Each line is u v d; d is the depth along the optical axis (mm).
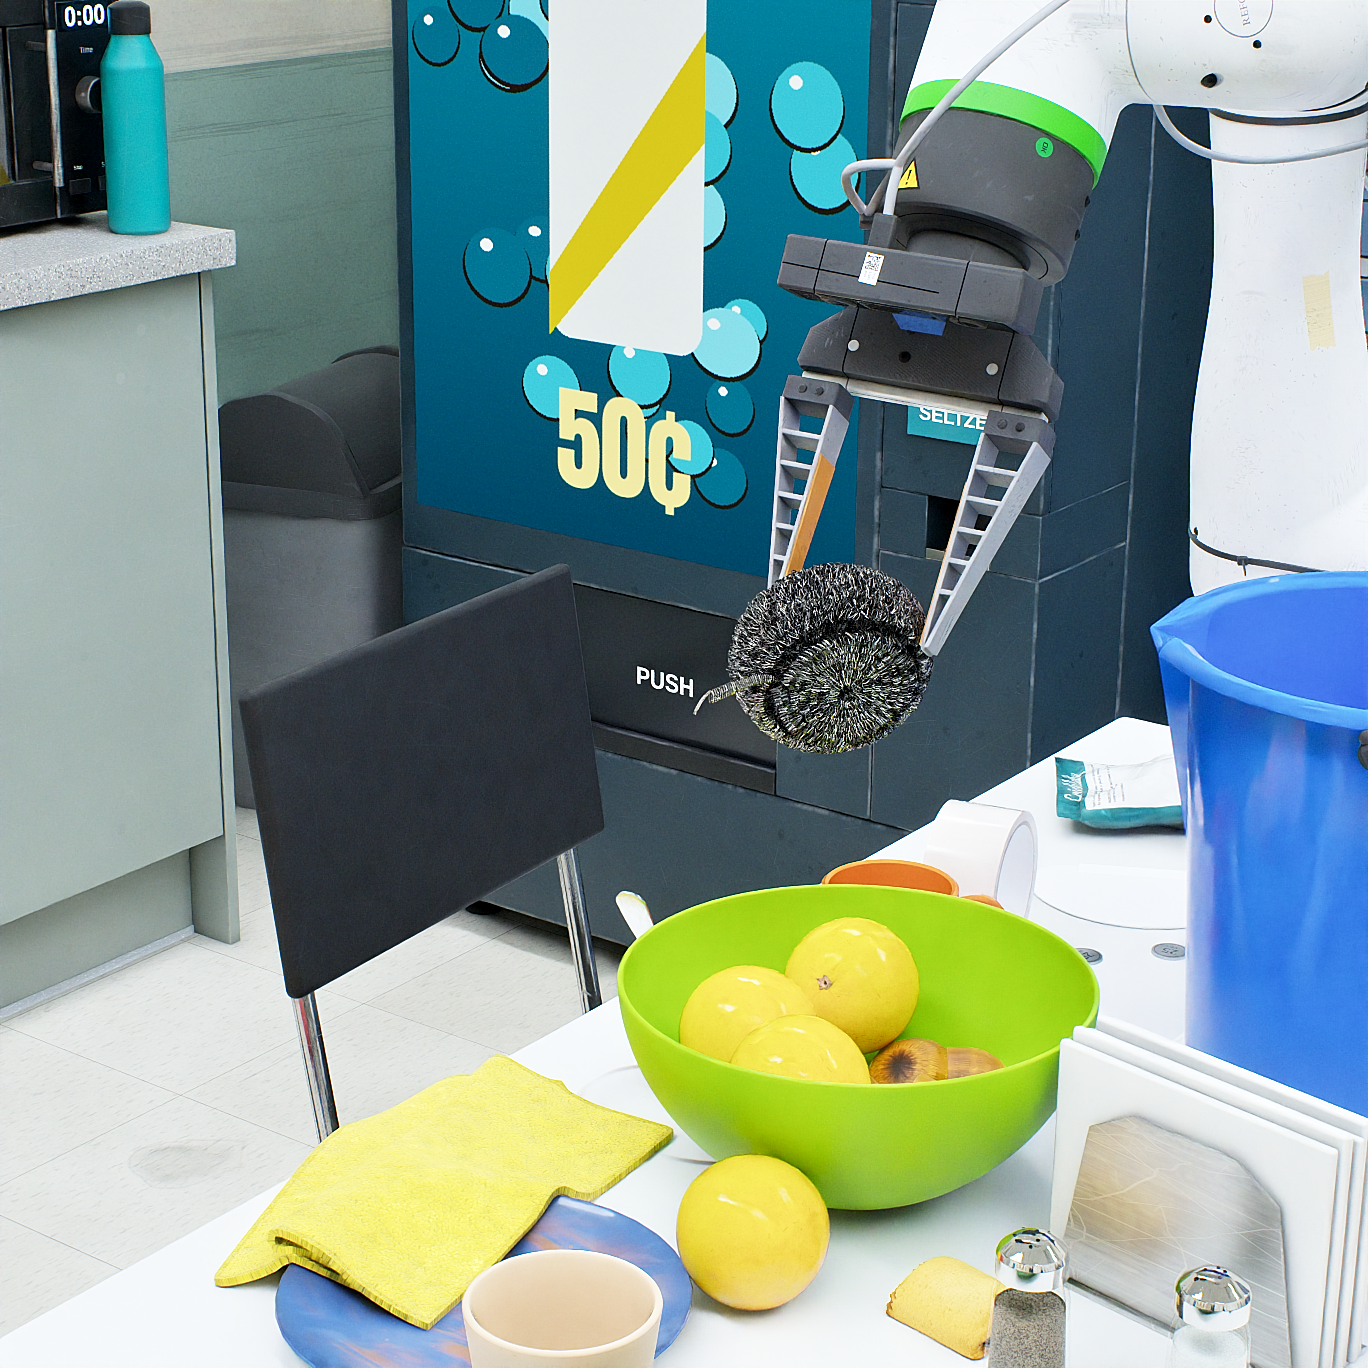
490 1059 1594
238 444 3841
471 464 3427
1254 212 1829
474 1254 1403
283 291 4277
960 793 3121
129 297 3239
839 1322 1372
